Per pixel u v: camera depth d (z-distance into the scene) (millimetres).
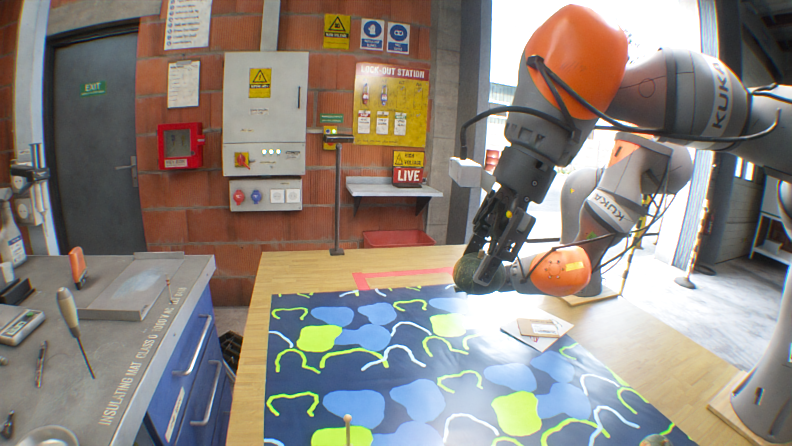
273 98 1792
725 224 3193
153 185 1885
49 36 1369
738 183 3241
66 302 341
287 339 795
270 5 1691
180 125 1721
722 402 460
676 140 323
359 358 745
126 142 1879
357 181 2199
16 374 326
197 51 1718
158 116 1773
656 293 2639
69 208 1869
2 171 1495
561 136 331
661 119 322
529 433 517
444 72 2095
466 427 545
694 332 1917
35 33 588
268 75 1745
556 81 307
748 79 2901
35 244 773
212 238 2082
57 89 1603
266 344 767
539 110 333
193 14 1633
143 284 708
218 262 2137
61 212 1845
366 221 2297
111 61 1682
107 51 1650
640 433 465
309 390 629
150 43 1617
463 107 2094
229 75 1690
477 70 1874
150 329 548
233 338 1837
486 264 385
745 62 2853
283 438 501
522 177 363
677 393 545
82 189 1867
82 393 351
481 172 356
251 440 486
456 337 841
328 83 1976
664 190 578
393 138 2161
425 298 1050
